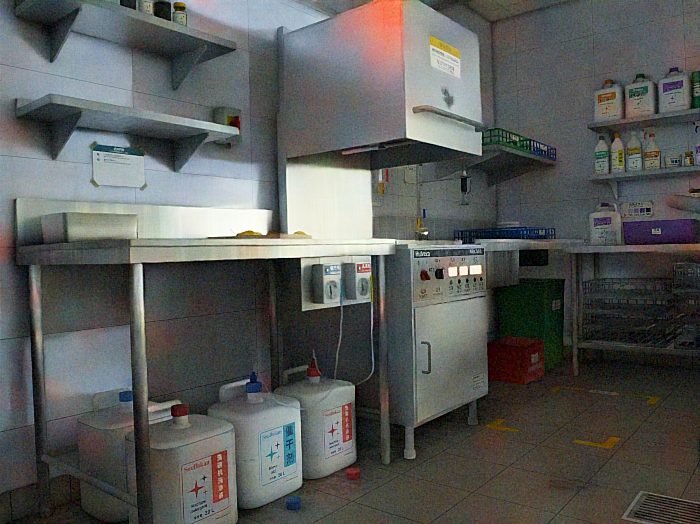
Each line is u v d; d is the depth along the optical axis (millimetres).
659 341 3686
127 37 2126
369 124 2420
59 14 1897
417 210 3643
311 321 2658
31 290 1880
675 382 3516
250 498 1928
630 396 3231
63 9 1859
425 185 3880
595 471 2169
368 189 3225
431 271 2425
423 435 2673
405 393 2342
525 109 4555
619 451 2370
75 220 1794
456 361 2578
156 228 2285
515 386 3566
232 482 1808
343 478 2186
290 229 2750
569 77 4329
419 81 2385
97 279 2116
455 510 1885
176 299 2378
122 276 2194
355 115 2465
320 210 2916
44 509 1893
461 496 1992
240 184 2648
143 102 2269
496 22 4684
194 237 2424
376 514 1874
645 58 3991
